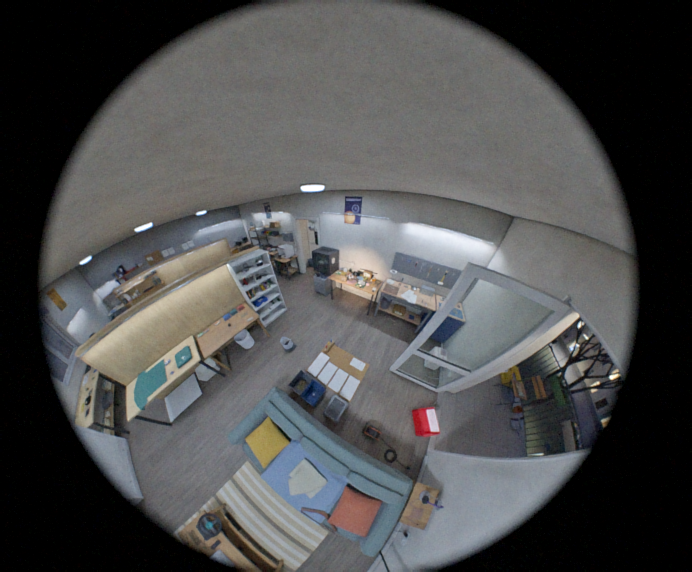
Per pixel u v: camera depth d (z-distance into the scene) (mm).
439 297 2391
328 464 695
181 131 121
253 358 2205
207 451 869
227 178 640
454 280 2113
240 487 636
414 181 944
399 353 2349
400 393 1763
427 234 2026
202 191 773
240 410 1459
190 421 1105
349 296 3775
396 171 722
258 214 4449
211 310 1912
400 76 82
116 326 617
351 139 343
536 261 709
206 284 1734
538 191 233
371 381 1957
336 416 1406
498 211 1200
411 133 254
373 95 136
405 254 2438
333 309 3349
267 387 1815
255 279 2262
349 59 63
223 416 1328
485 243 1526
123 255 1895
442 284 2229
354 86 117
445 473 592
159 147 123
